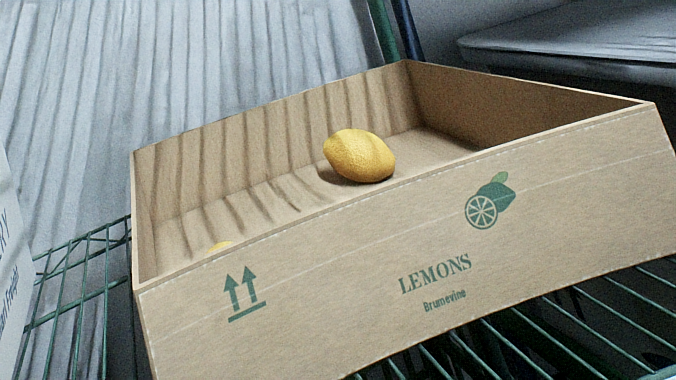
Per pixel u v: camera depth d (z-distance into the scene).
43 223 0.683
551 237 0.370
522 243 0.365
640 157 0.385
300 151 0.636
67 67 0.696
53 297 0.684
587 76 0.551
